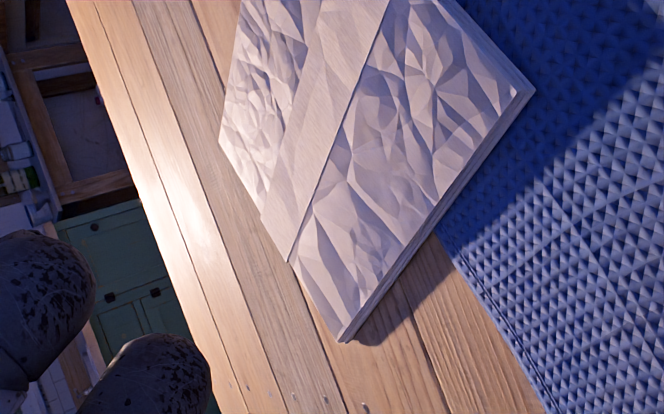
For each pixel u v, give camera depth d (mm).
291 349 540
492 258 280
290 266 484
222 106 500
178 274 806
